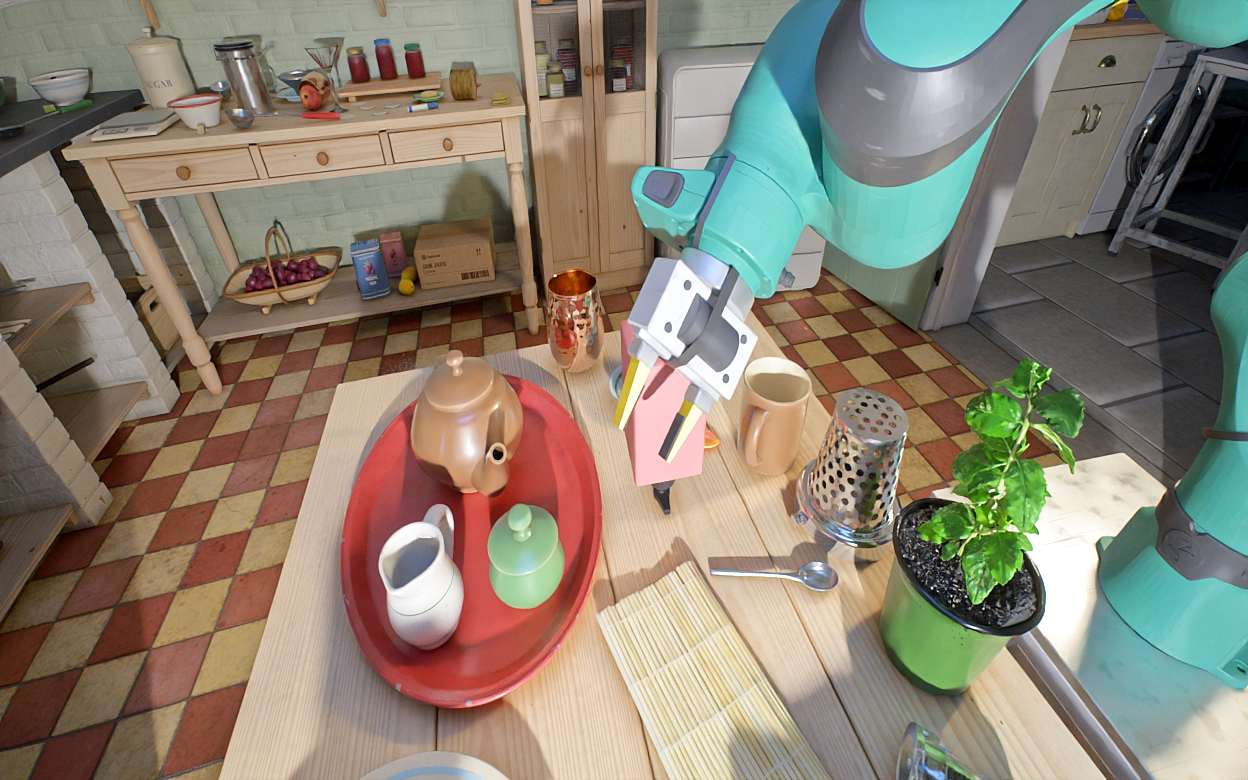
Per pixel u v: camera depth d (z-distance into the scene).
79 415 1.821
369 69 2.222
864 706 0.445
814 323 2.413
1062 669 0.641
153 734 1.217
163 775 1.157
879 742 0.425
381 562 0.445
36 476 1.528
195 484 1.776
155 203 2.157
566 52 2.098
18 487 1.530
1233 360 0.560
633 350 0.378
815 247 2.510
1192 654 0.629
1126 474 0.850
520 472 0.645
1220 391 2.014
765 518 0.589
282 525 1.641
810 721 0.437
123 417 1.832
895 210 0.310
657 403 0.496
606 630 0.487
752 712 0.435
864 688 0.456
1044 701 0.446
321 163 1.793
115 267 2.224
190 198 2.274
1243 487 0.554
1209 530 0.588
